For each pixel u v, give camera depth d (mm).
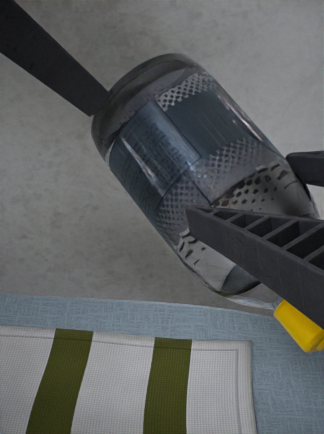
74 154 594
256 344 525
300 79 565
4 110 573
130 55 553
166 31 544
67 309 537
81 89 331
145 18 539
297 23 543
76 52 551
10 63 555
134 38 547
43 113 575
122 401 474
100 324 528
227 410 475
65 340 510
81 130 583
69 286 659
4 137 585
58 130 583
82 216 623
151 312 542
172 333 527
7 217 622
